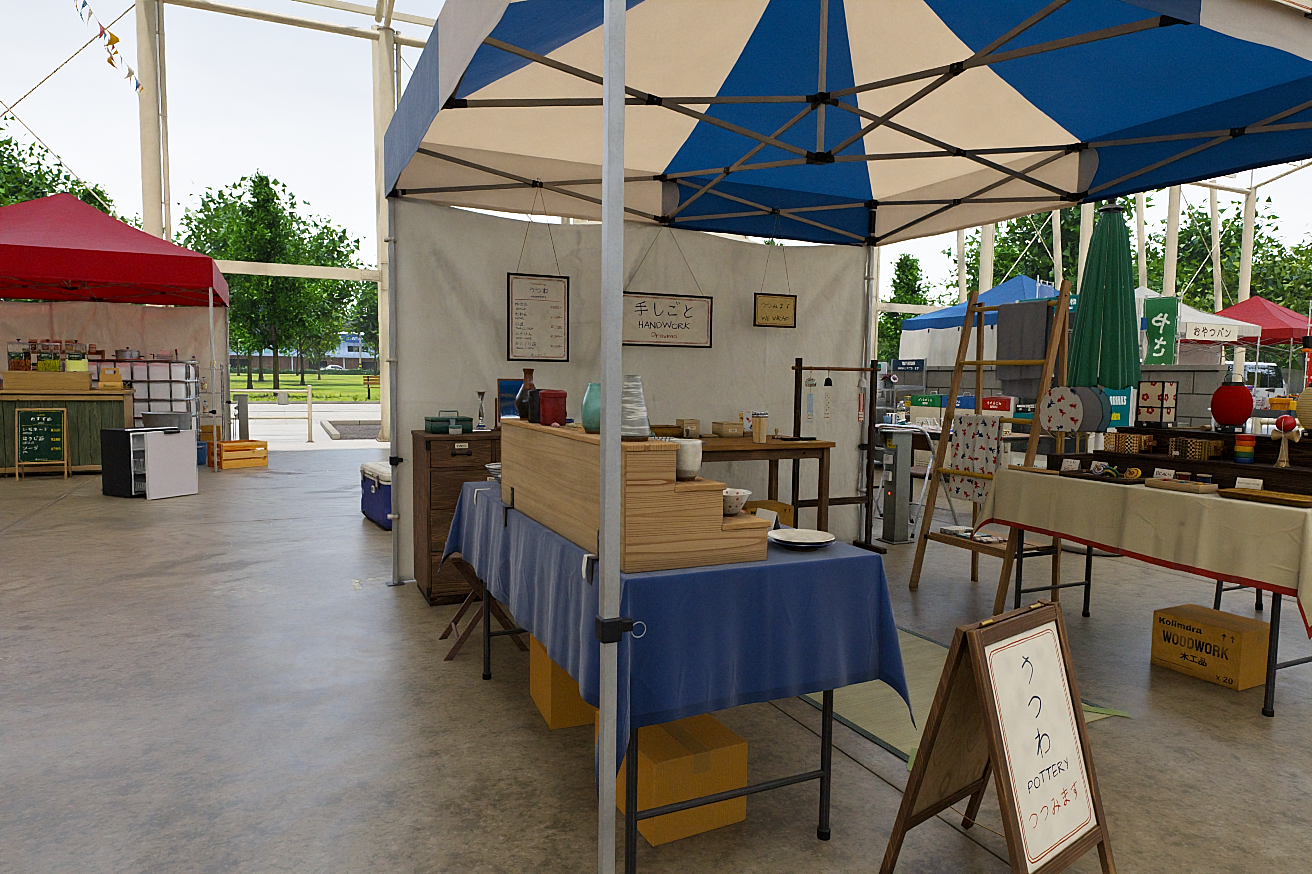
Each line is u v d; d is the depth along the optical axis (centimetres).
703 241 485.8
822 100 328.6
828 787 192.5
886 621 181.8
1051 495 336.2
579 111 404.6
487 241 430.3
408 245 414.1
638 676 158.4
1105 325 509.5
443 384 427.5
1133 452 335.5
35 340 1023.0
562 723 252.1
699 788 194.1
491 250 432.5
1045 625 176.7
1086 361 515.1
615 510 142.8
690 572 163.2
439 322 424.5
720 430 471.4
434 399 425.6
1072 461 352.1
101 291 1067.3
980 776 194.0
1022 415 744.5
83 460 828.6
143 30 1110.2
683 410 489.5
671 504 163.9
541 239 442.0
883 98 421.2
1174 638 310.4
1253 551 266.1
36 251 789.7
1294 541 256.3
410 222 413.9
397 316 414.2
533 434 217.3
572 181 444.9
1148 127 365.1
